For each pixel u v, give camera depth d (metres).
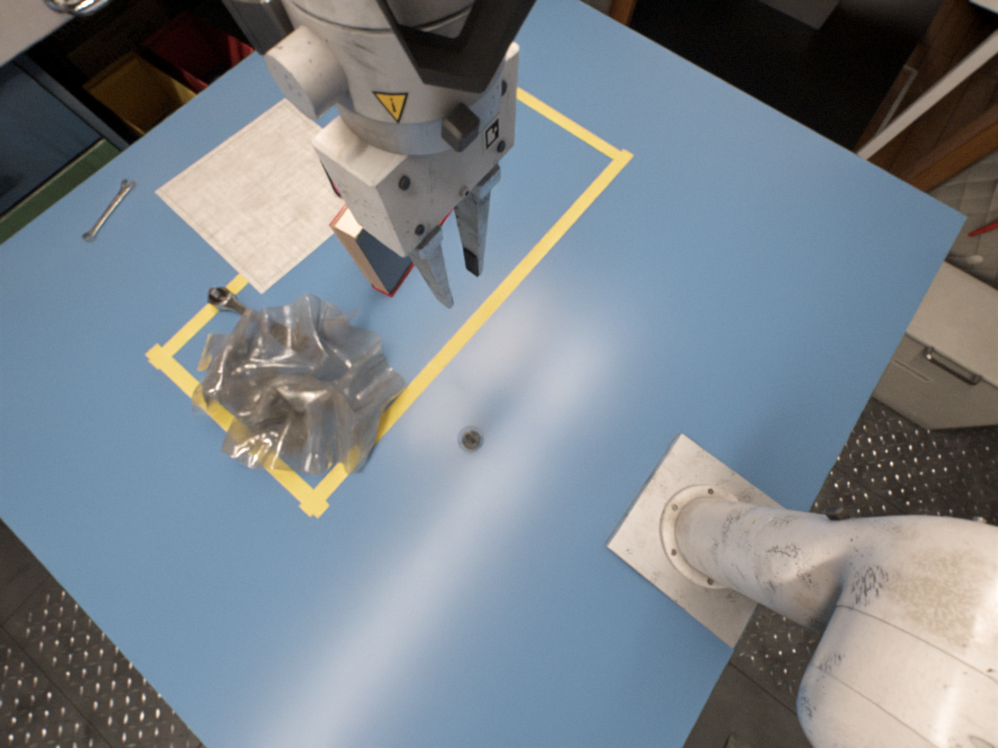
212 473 0.493
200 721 0.425
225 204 0.597
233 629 0.448
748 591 0.338
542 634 0.451
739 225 0.601
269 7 0.142
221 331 0.543
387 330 0.547
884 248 0.594
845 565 0.249
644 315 0.559
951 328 1.026
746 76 1.364
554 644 0.449
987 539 0.198
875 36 1.424
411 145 0.139
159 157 0.619
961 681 0.173
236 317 0.549
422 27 0.103
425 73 0.094
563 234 0.593
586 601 0.461
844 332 0.557
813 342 0.552
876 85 1.362
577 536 0.480
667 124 0.651
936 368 1.063
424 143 0.138
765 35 1.418
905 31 1.433
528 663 0.443
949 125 1.612
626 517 0.474
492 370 0.534
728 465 0.505
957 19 1.775
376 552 0.472
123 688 1.054
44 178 0.655
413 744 0.422
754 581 0.320
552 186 0.615
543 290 0.567
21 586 1.115
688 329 0.554
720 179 0.623
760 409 0.525
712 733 1.046
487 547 0.475
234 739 0.421
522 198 0.609
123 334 0.540
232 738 0.421
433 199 0.178
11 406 0.512
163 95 0.954
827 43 1.411
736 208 0.609
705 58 1.384
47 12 0.544
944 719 0.170
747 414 0.523
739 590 0.359
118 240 0.579
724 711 1.060
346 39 0.104
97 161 0.698
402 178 0.150
